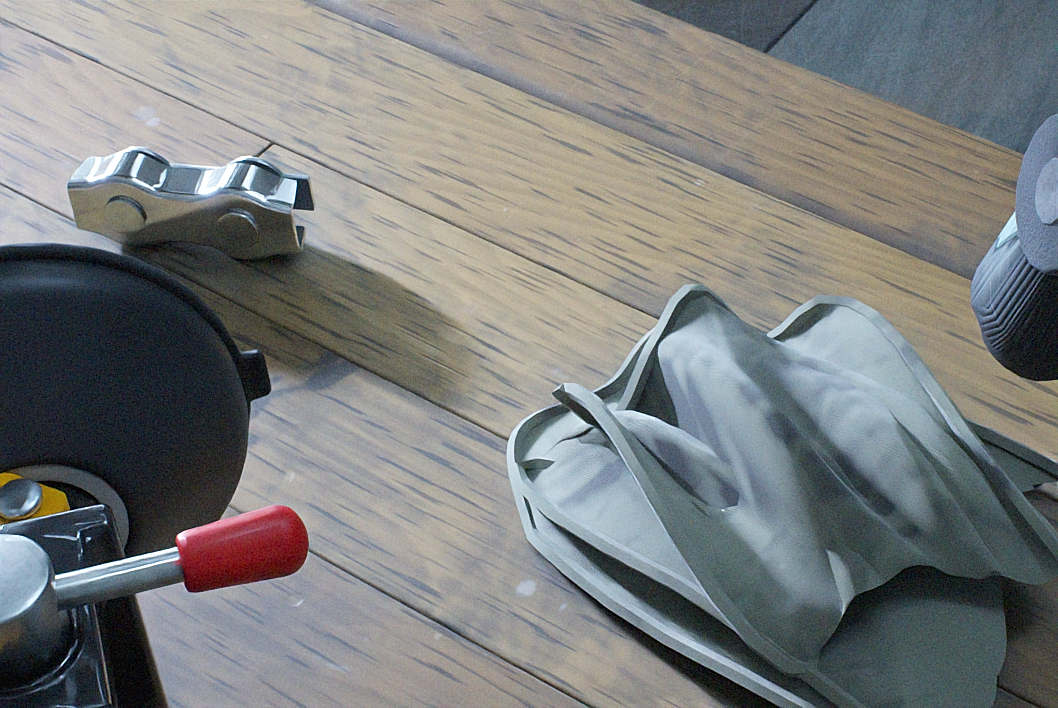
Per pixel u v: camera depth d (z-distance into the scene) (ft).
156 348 1.395
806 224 1.901
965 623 1.587
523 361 1.831
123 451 1.390
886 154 1.947
